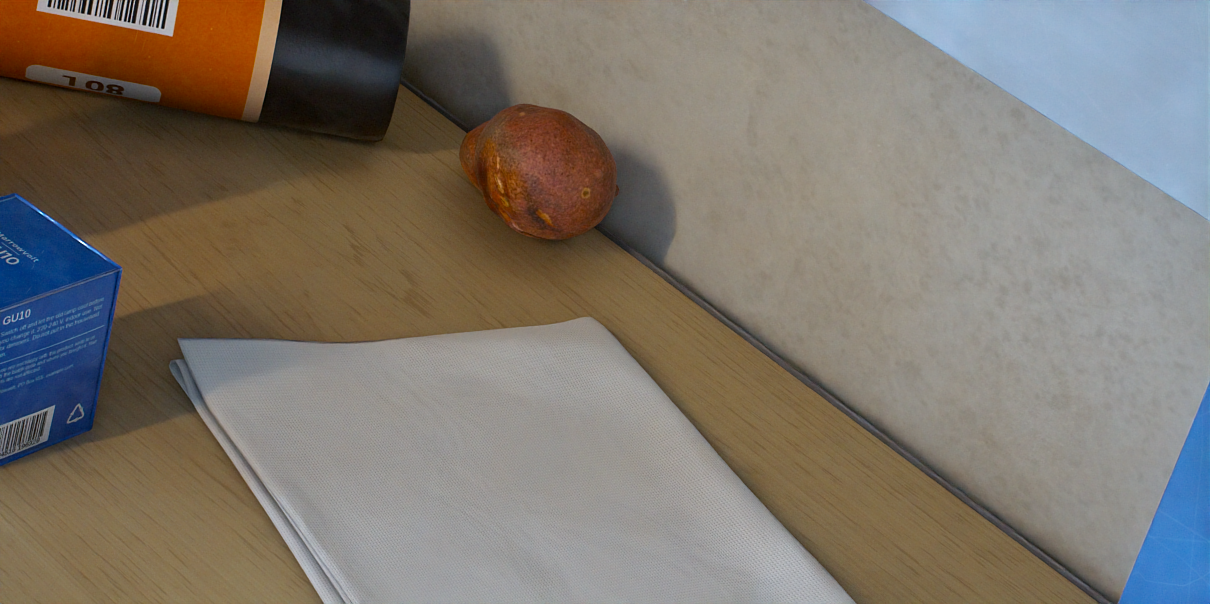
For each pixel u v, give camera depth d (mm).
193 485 1009
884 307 1160
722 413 1133
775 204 1189
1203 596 562
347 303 1133
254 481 1016
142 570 963
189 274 1123
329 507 1012
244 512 1003
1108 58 555
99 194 1156
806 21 1158
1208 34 539
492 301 1161
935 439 1155
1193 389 1065
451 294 1158
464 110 1307
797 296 1191
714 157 1207
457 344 1115
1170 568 567
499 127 1180
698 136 1211
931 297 1142
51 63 1189
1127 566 1102
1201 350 1060
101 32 1182
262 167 1206
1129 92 554
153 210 1156
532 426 1087
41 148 1175
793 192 1181
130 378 1054
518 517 1035
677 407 1129
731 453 1111
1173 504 563
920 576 1072
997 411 1131
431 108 1286
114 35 1183
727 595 1027
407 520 1017
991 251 1117
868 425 1150
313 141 1235
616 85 1238
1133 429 1088
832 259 1173
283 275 1139
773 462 1113
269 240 1158
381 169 1229
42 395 989
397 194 1214
